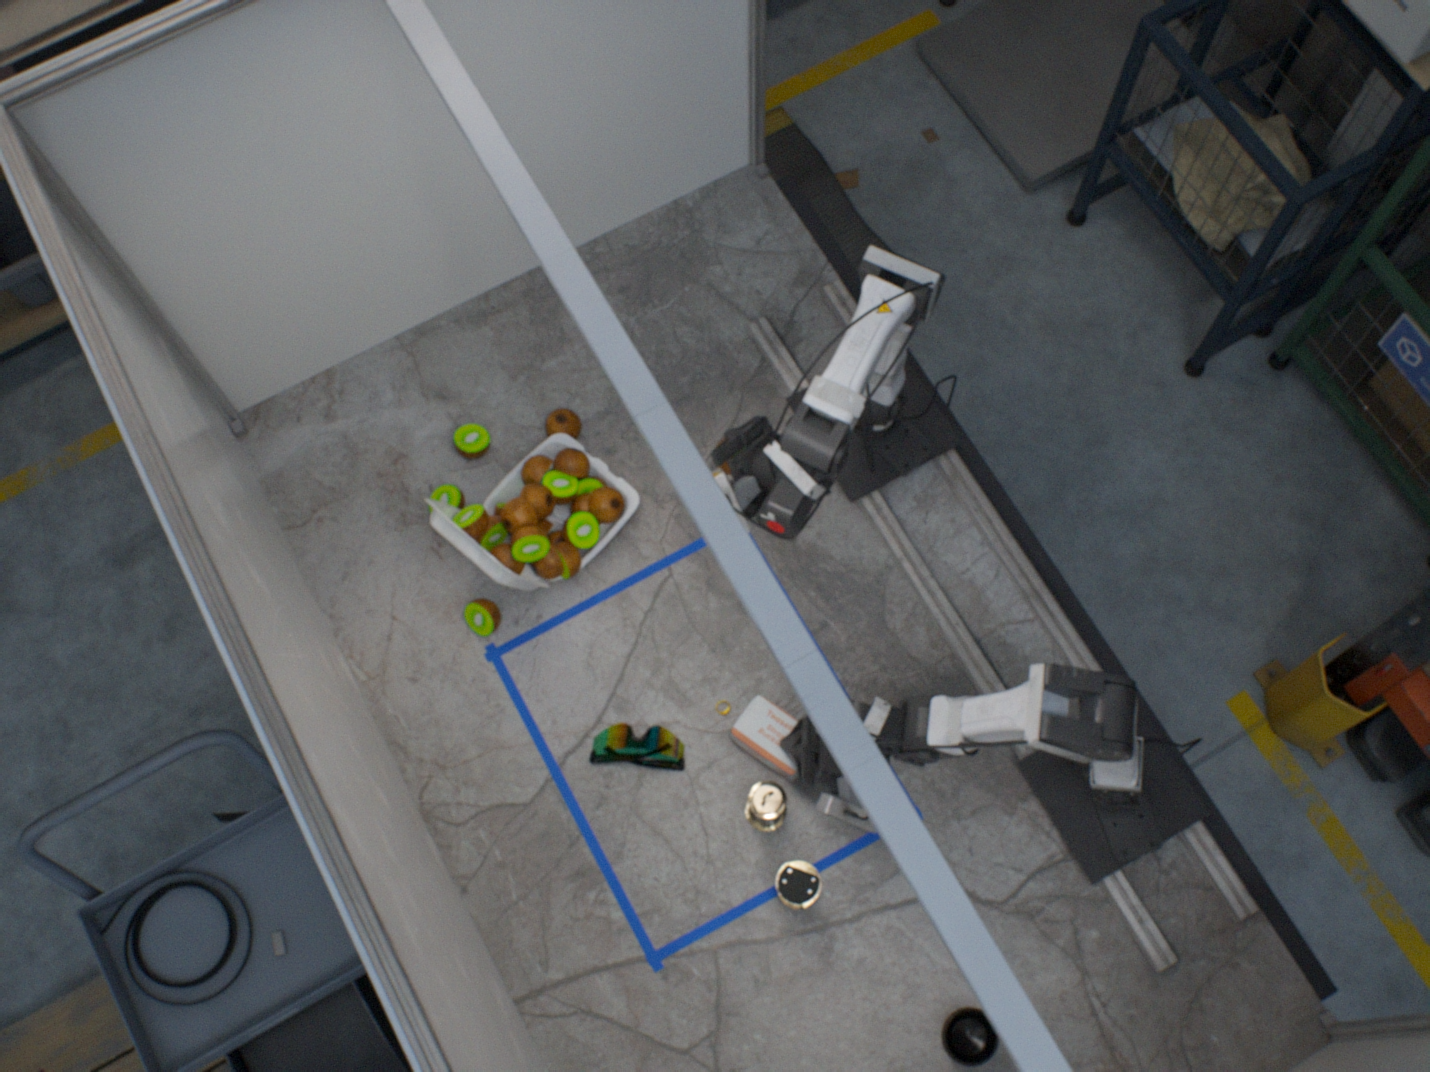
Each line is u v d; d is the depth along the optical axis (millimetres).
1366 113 2998
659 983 1993
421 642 2165
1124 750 1653
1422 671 2469
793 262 2368
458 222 2166
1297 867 2755
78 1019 2592
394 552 2214
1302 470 3029
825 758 1943
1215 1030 1955
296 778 1289
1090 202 3177
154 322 1975
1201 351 3024
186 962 2017
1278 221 2566
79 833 2828
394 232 2109
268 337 2170
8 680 2936
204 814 2836
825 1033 1966
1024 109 3261
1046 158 3216
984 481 2235
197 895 2048
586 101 2074
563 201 2257
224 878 2056
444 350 2327
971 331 3155
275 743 1295
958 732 1770
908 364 2261
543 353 2322
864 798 1251
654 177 2327
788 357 2276
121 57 1567
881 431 2199
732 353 2315
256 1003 1997
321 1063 2092
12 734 2898
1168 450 3051
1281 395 3088
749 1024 1972
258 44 1676
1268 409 3078
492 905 2033
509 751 2107
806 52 3411
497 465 2258
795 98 3367
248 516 1941
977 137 3322
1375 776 2782
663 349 2320
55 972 2739
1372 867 2751
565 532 2142
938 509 2218
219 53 1658
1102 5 3354
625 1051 1964
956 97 3314
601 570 2197
